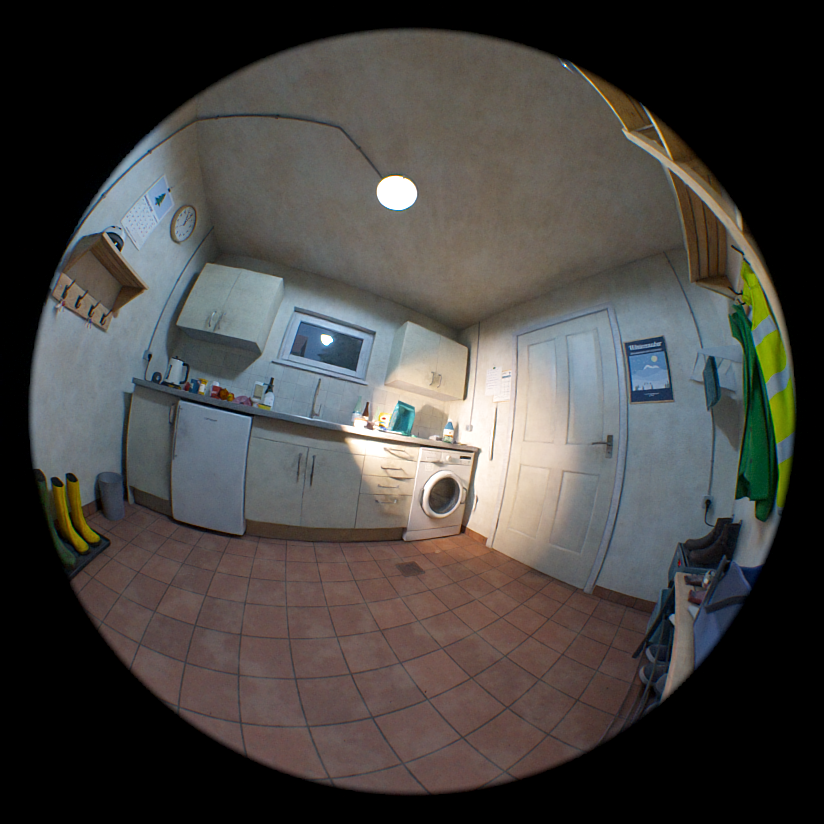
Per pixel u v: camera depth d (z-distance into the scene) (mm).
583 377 1260
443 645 575
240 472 1041
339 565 1108
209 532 891
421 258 1562
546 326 1588
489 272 1570
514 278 1556
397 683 360
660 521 589
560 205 742
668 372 691
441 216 1105
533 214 892
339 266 1739
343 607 745
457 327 2635
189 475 856
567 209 746
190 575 487
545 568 1144
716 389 317
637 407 879
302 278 1783
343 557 1213
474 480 2023
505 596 931
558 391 1434
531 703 198
